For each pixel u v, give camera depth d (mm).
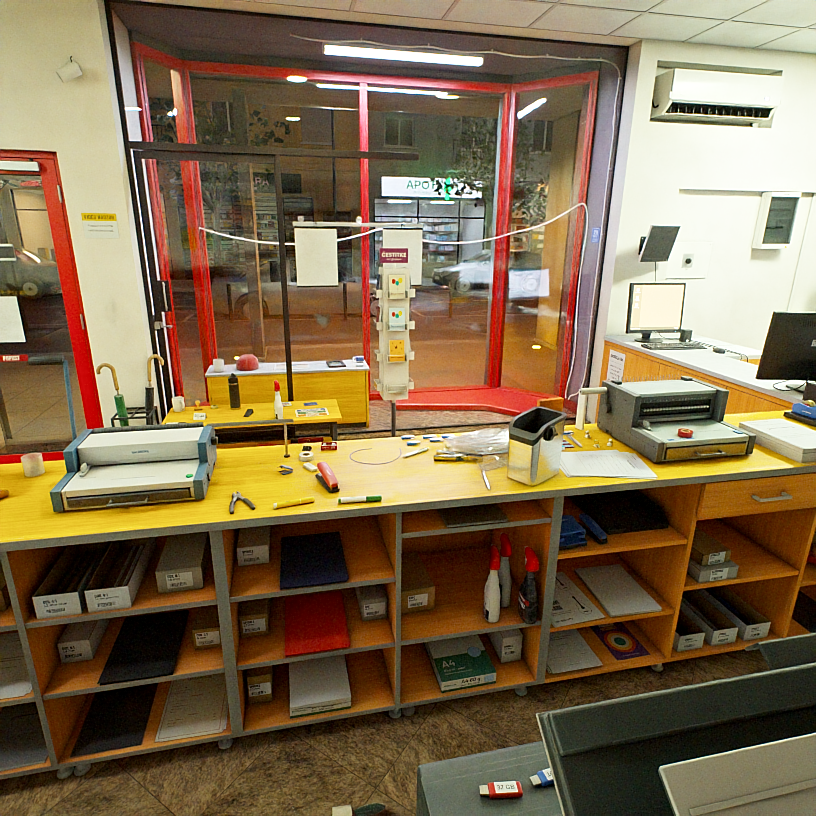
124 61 3644
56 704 1727
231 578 1750
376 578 1773
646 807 460
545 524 1894
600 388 2226
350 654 2168
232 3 3327
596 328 4630
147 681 1699
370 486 1788
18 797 1707
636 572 2324
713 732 502
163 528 1533
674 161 4178
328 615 1965
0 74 3154
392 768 1806
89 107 3289
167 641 1835
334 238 3942
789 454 2054
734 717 499
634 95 3976
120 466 1752
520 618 1981
